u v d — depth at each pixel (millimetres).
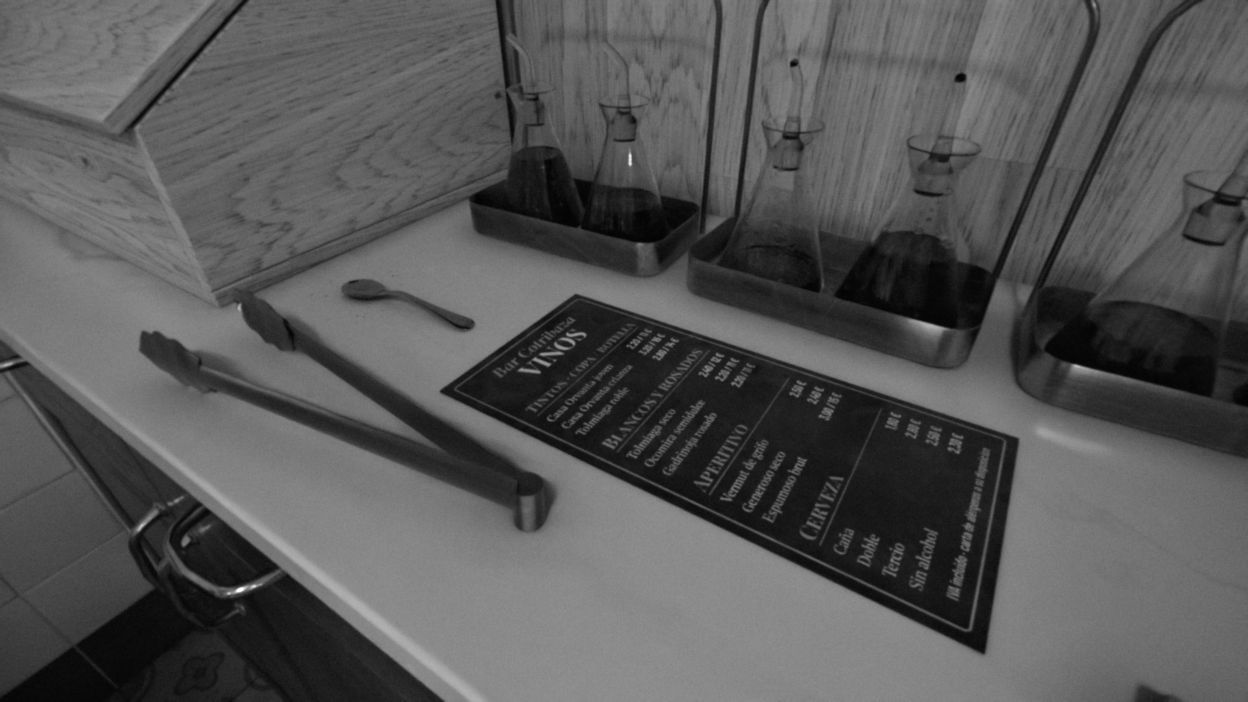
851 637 234
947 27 406
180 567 396
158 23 391
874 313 377
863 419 334
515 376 372
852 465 306
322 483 304
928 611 241
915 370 373
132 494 727
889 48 431
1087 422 332
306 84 449
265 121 433
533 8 575
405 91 521
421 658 232
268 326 401
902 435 323
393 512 288
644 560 264
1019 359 370
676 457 313
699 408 344
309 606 440
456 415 345
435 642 235
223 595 381
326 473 310
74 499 953
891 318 372
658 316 429
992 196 441
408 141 540
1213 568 256
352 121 489
